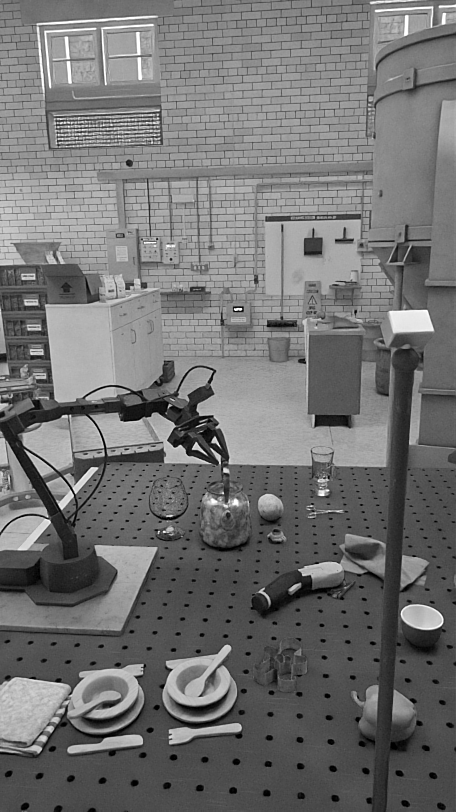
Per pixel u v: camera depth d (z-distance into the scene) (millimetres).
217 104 7500
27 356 5504
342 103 7343
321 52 7220
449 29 2445
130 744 943
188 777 890
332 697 1041
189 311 8237
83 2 7354
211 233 7927
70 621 1243
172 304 8237
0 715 990
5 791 873
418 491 1891
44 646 1190
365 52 7169
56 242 7833
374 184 2956
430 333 569
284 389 6362
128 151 7765
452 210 2432
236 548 1559
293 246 7845
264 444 4624
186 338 8343
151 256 8019
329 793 859
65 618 1253
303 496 1872
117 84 7629
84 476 2082
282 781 880
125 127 7964
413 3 7041
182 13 7271
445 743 940
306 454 4384
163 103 7565
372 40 7189
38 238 8195
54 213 8081
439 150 2401
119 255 8001
